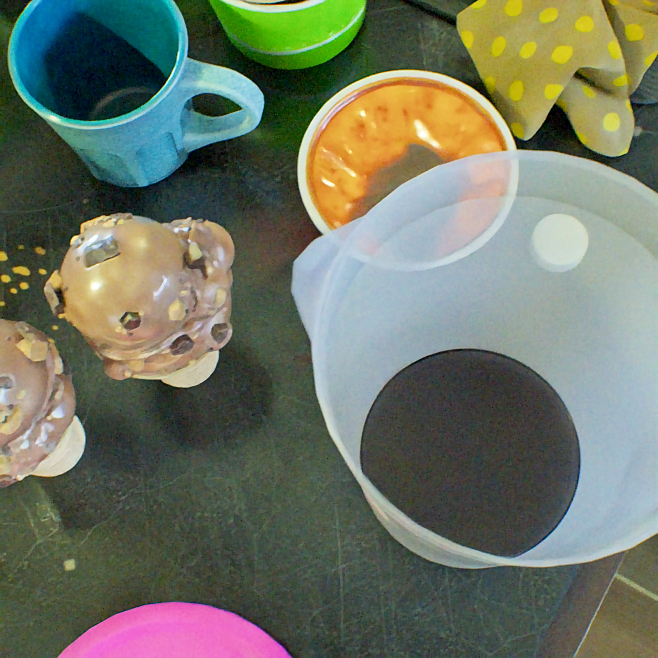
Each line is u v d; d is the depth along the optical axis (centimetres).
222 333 47.4
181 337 46.6
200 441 56.2
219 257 45.6
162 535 54.8
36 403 44.0
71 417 46.9
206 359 53.8
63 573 54.4
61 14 54.7
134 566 54.4
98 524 55.1
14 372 42.8
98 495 55.5
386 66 62.2
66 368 47.0
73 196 60.5
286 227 59.5
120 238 43.2
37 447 46.1
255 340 57.6
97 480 55.8
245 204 60.0
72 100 59.1
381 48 62.5
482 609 53.2
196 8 63.8
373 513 54.7
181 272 43.9
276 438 56.0
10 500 55.6
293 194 60.0
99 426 56.6
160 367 47.1
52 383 45.8
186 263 44.3
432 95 57.3
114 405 56.9
